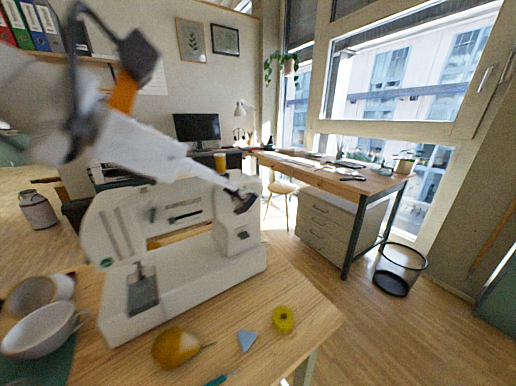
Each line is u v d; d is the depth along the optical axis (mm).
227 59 2276
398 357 927
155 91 1995
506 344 974
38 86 158
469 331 1033
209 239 537
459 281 1215
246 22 2248
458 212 1147
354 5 1747
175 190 363
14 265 1526
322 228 1442
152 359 342
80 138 153
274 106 2761
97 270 317
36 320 370
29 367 333
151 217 323
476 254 1120
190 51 2031
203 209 392
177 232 1932
